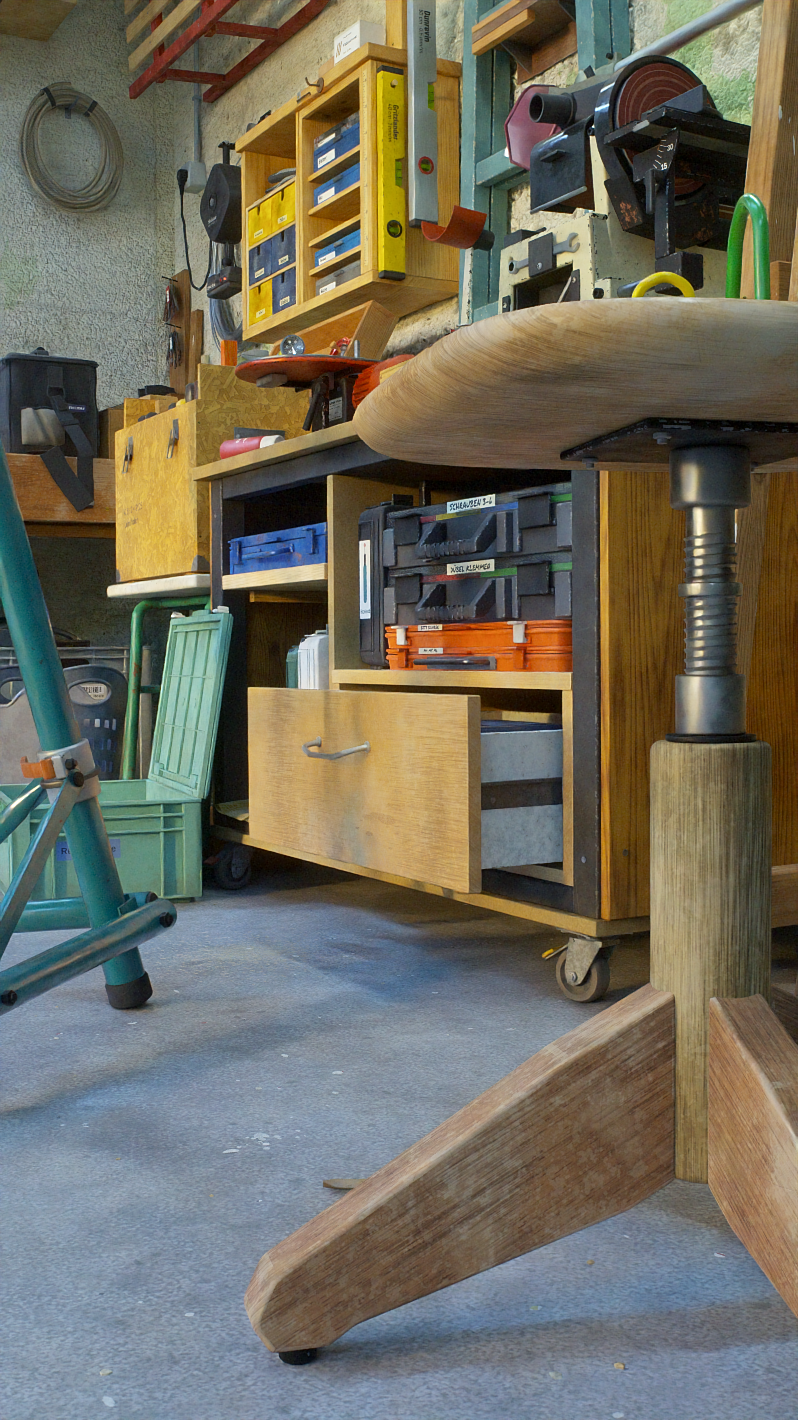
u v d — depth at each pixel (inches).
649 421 31.08
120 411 139.55
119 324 160.73
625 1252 38.05
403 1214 32.21
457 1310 34.75
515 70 105.83
